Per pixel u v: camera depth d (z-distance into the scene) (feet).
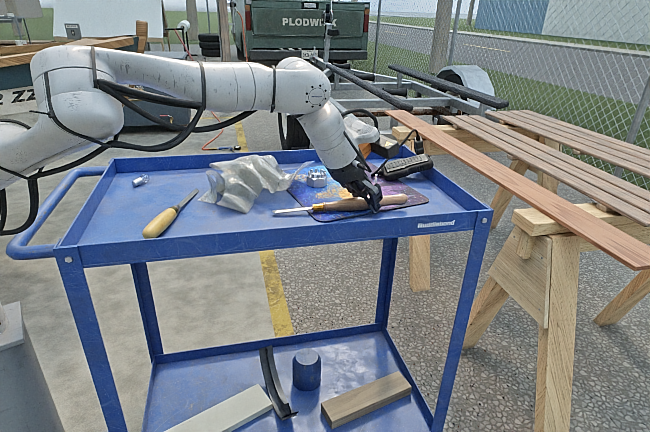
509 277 4.164
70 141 1.686
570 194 10.298
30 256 2.276
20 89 5.588
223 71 1.902
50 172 1.875
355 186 2.736
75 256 2.261
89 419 4.422
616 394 4.905
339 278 6.848
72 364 5.081
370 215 2.960
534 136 6.818
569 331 3.824
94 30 28.596
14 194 9.411
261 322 5.844
